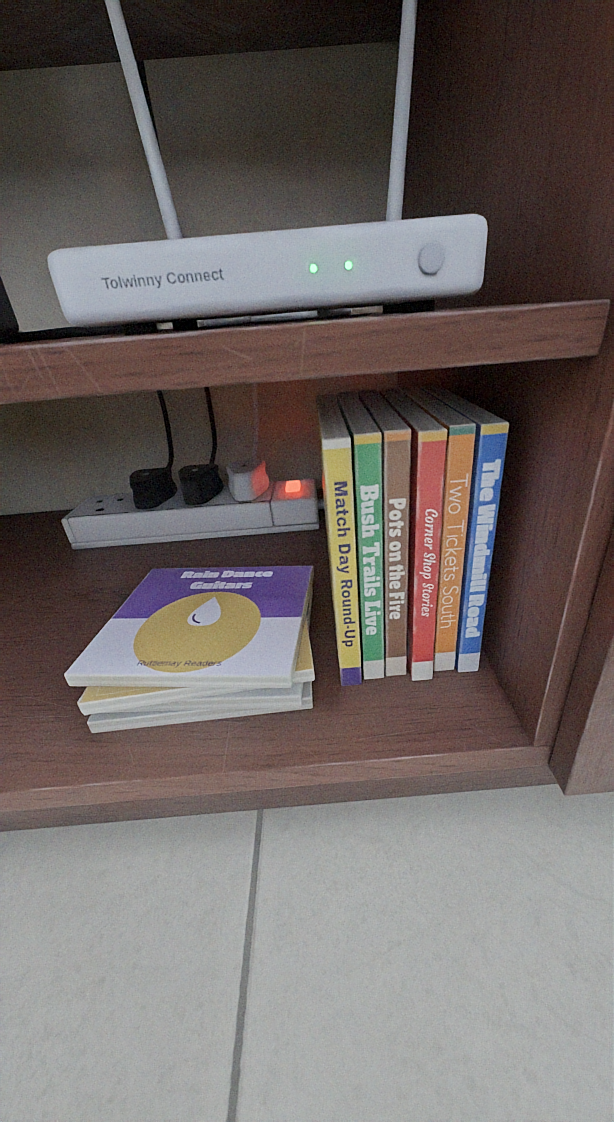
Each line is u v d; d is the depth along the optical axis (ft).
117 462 2.078
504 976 0.741
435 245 0.585
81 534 1.637
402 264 0.604
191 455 2.078
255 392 1.884
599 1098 0.622
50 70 1.444
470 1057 0.664
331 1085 0.650
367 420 0.797
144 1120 0.633
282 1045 0.689
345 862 0.912
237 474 1.597
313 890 0.872
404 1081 0.648
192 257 0.598
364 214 1.666
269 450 2.083
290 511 1.631
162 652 0.906
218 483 1.717
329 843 0.947
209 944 0.807
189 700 0.876
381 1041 0.685
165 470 1.695
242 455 2.089
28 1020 0.735
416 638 0.904
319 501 1.748
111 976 0.777
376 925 0.815
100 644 0.944
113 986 0.765
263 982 0.756
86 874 0.927
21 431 1.990
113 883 0.908
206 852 0.948
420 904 0.839
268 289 0.617
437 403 0.889
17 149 1.534
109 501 1.741
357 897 0.856
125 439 2.028
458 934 0.795
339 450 0.710
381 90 1.503
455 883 0.865
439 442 0.709
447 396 0.949
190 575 1.177
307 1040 0.692
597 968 0.742
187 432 2.026
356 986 0.743
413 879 0.876
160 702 0.866
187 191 1.609
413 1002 0.721
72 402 1.941
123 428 2.004
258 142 1.553
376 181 1.620
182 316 0.639
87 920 0.854
